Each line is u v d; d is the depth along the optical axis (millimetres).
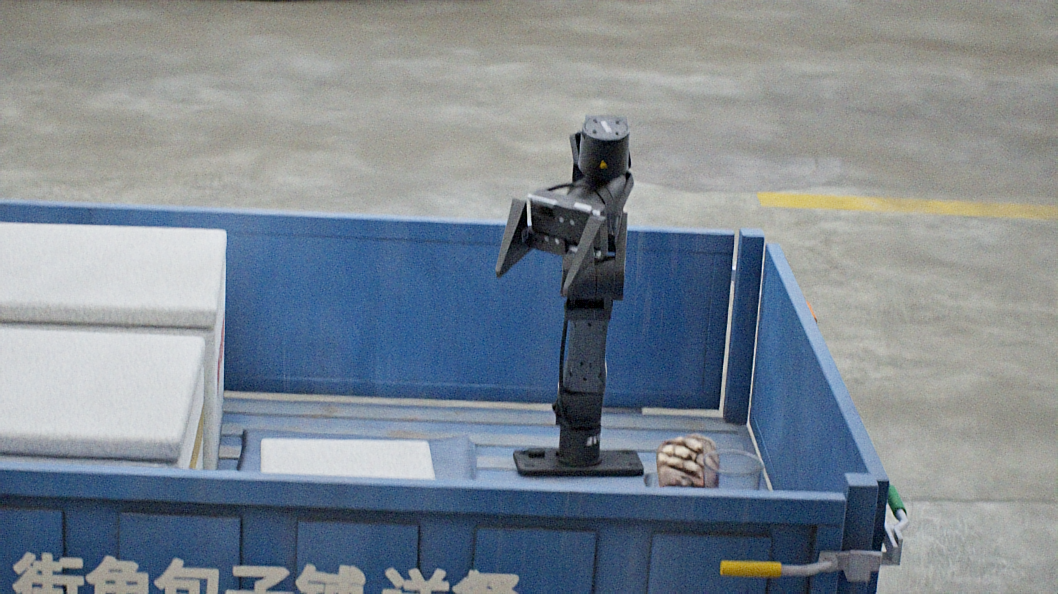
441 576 2787
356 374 3783
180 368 3044
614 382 3805
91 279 3351
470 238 3719
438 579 2788
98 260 3432
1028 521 4891
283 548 2775
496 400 3805
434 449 3610
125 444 2822
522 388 3800
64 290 3301
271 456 3098
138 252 3477
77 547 2765
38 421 2848
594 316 3360
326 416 3725
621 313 3769
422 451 3144
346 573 2781
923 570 4639
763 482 3580
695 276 3754
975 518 4892
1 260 3407
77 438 2819
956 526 4849
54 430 2825
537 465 3559
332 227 3704
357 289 3739
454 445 3621
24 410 2878
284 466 3070
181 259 3458
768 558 2797
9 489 2719
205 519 2753
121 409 2901
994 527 4853
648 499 2754
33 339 3111
